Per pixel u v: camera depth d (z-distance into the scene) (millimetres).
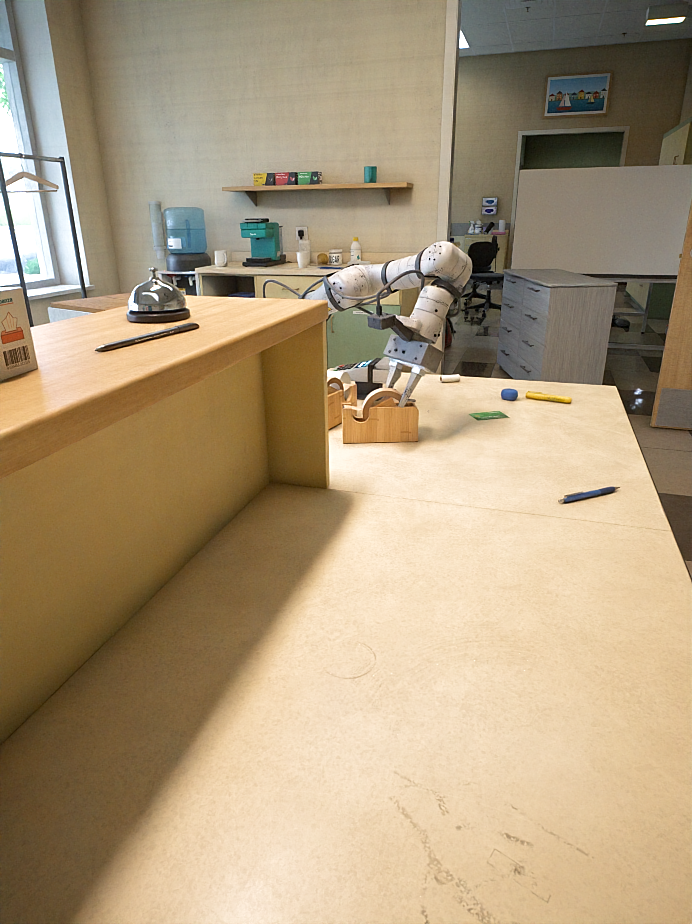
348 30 3581
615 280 4705
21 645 602
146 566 795
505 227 10742
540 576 848
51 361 606
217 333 740
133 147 4224
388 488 1124
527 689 648
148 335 698
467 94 10196
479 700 634
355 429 1332
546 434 1386
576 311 3845
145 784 545
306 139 3867
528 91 9925
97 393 498
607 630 738
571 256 4728
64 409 462
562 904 447
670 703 628
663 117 9520
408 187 3704
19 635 598
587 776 548
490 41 9174
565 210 4631
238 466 1024
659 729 597
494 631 738
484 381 1823
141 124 4150
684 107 9225
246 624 756
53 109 3950
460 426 1444
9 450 415
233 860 480
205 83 3929
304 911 444
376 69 3610
